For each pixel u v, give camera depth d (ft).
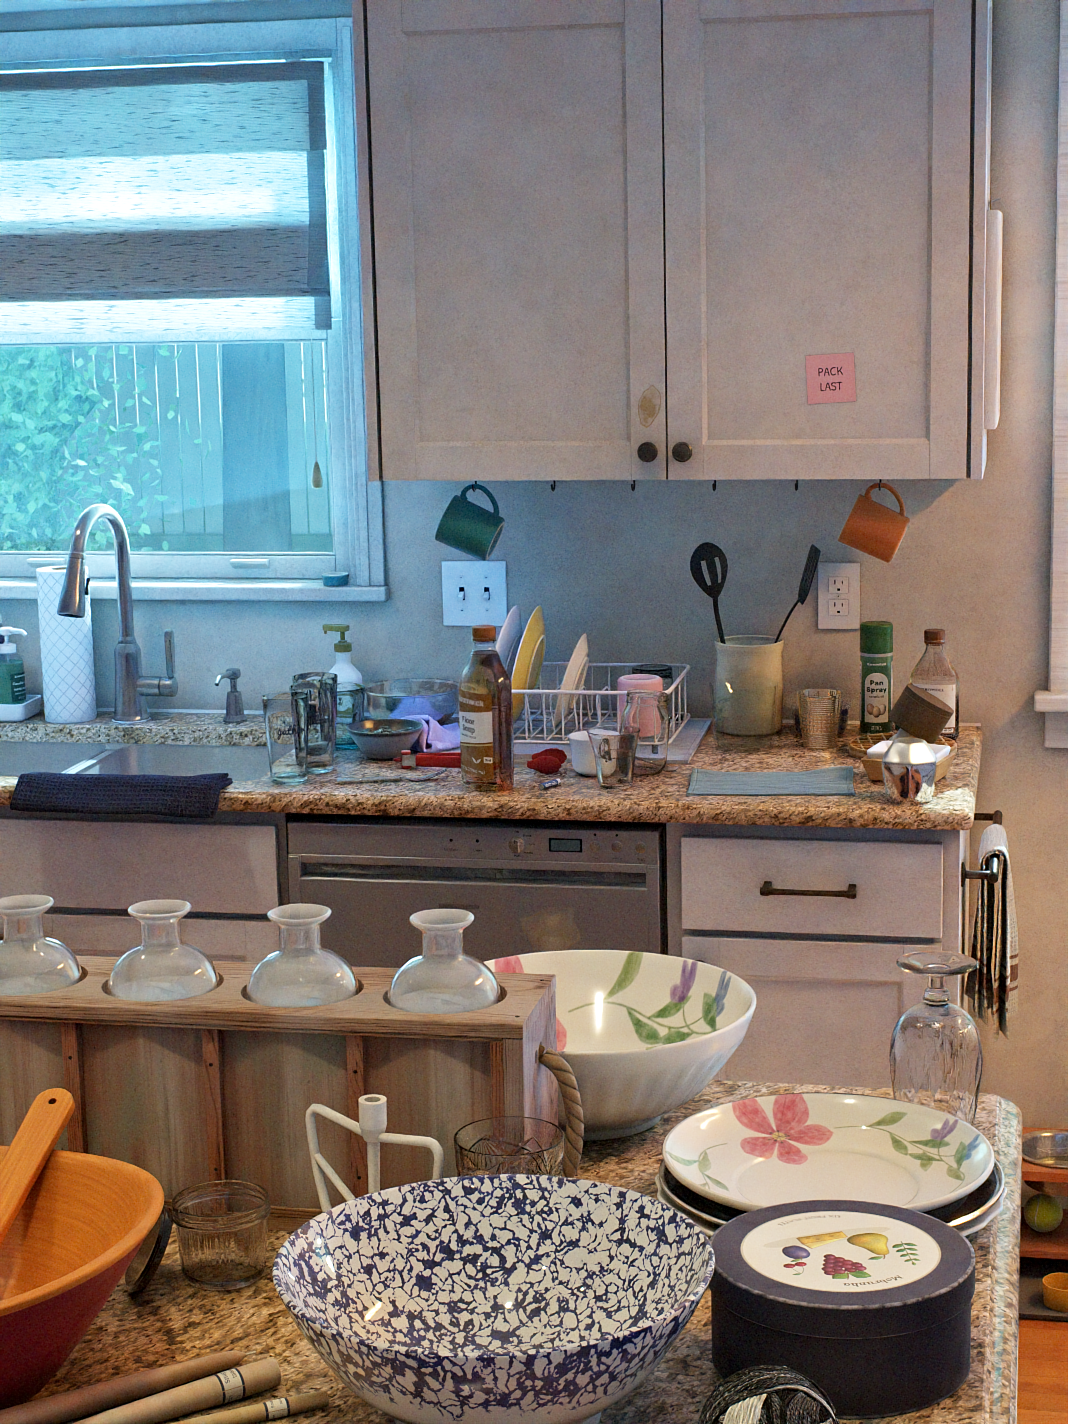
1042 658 13.607
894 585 13.700
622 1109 7.273
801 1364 5.658
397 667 14.395
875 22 12.153
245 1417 5.683
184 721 14.421
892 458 12.518
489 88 12.609
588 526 13.998
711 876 12.094
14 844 12.847
